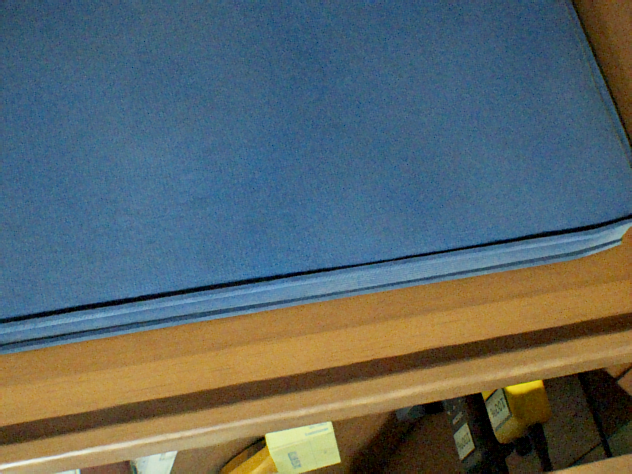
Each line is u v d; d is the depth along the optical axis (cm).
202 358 86.0
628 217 93.1
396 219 88.2
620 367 104.8
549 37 97.7
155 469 136.5
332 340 88.6
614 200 93.1
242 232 85.5
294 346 87.8
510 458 128.4
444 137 92.0
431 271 90.2
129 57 89.0
